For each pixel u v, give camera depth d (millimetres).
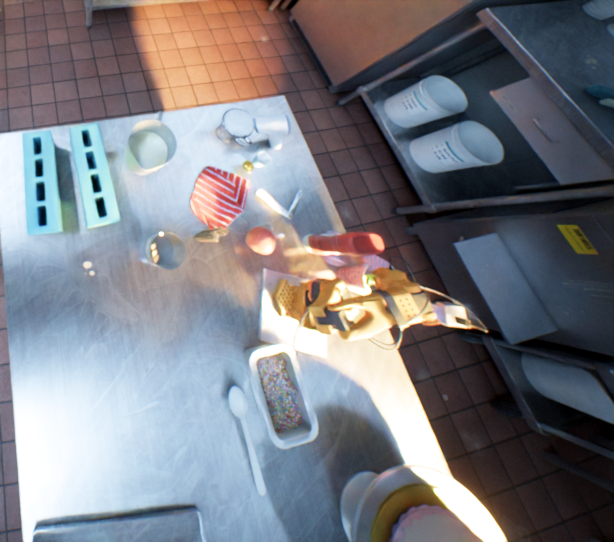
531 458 1143
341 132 1816
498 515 1069
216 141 826
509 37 1032
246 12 2230
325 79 1927
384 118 1596
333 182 1679
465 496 433
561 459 1101
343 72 1734
